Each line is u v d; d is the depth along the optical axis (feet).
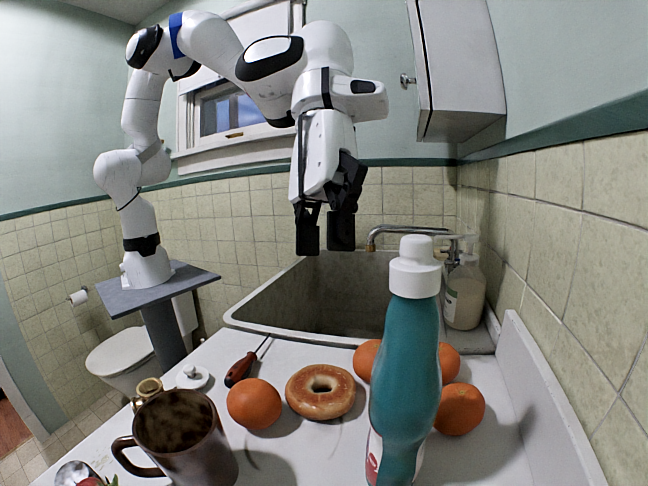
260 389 0.822
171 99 3.670
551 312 0.714
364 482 0.583
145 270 2.000
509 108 1.085
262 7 2.761
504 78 1.059
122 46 3.470
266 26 2.820
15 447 1.319
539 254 0.848
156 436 0.530
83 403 2.957
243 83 1.087
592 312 0.471
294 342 1.404
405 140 2.917
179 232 4.178
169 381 1.001
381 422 0.454
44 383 2.283
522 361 0.781
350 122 0.984
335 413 0.828
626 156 0.329
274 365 1.201
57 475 0.290
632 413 0.232
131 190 1.810
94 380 3.361
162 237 4.352
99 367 2.636
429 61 1.175
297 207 1.226
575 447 0.328
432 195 2.959
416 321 0.453
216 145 3.383
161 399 0.590
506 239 1.251
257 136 3.187
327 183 0.932
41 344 2.411
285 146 3.276
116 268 4.283
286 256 3.666
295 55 0.984
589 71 0.402
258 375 1.121
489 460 0.569
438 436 0.724
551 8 0.451
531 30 0.635
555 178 0.698
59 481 0.276
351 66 1.085
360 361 1.034
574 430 0.371
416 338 0.448
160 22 3.377
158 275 2.100
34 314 2.378
